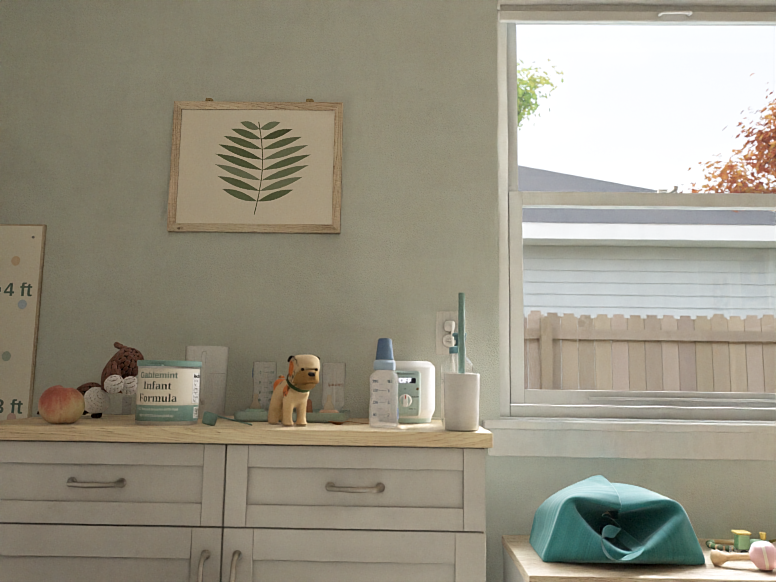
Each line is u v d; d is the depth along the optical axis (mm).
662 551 1435
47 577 1333
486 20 1945
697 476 1774
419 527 1326
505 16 1985
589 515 1557
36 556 1338
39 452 1357
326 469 1350
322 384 1821
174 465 1356
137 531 1334
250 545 1327
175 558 1327
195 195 1881
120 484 1339
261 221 1868
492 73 1925
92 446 1357
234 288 1858
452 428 1362
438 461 1342
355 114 1916
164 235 1880
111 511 1340
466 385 1364
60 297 1863
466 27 1944
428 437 1332
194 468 1355
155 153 1911
